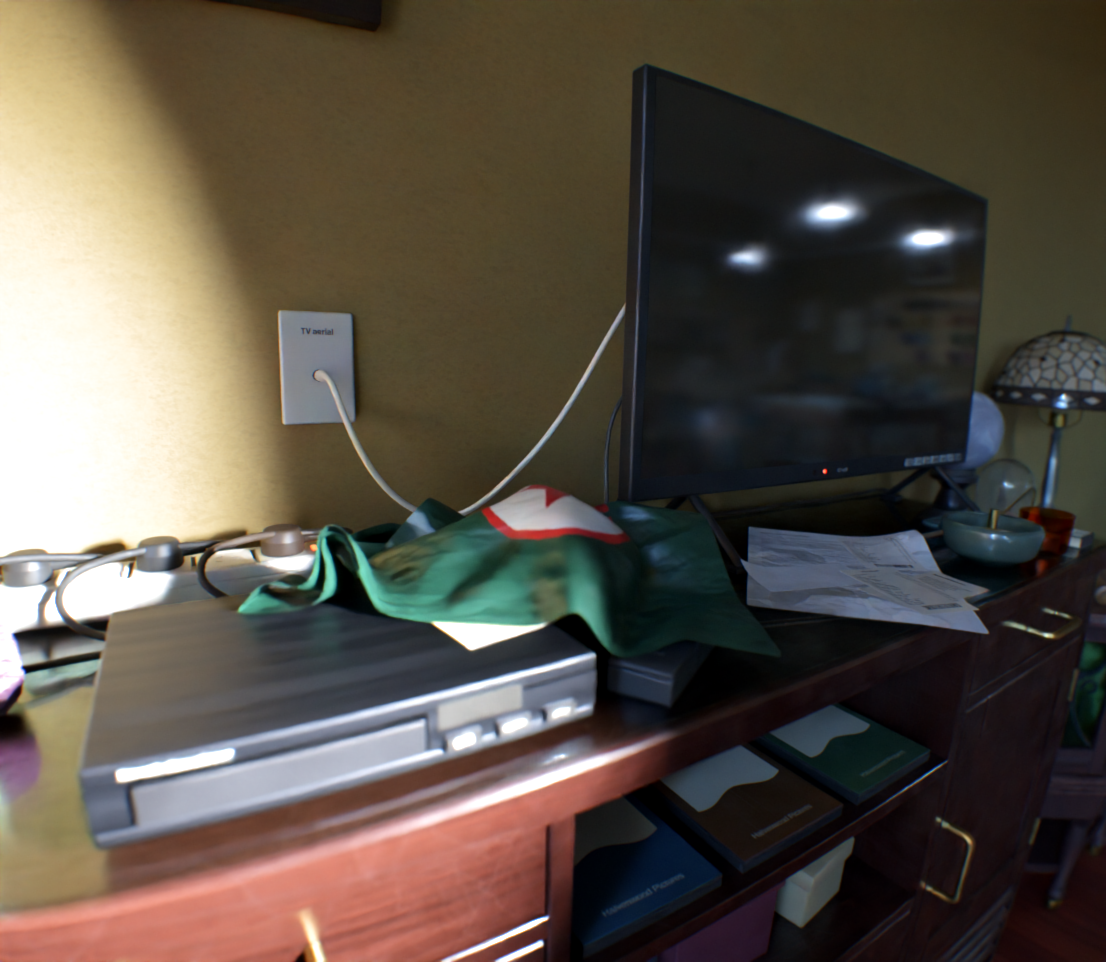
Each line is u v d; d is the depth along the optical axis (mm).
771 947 633
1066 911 1065
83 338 545
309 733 289
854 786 601
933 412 965
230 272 603
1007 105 1323
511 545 465
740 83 897
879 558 724
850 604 582
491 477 790
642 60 805
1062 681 841
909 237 864
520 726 348
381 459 714
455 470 763
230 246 598
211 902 250
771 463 780
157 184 555
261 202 606
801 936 646
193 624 392
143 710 289
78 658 419
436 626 404
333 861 278
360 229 661
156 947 239
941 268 920
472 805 315
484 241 735
